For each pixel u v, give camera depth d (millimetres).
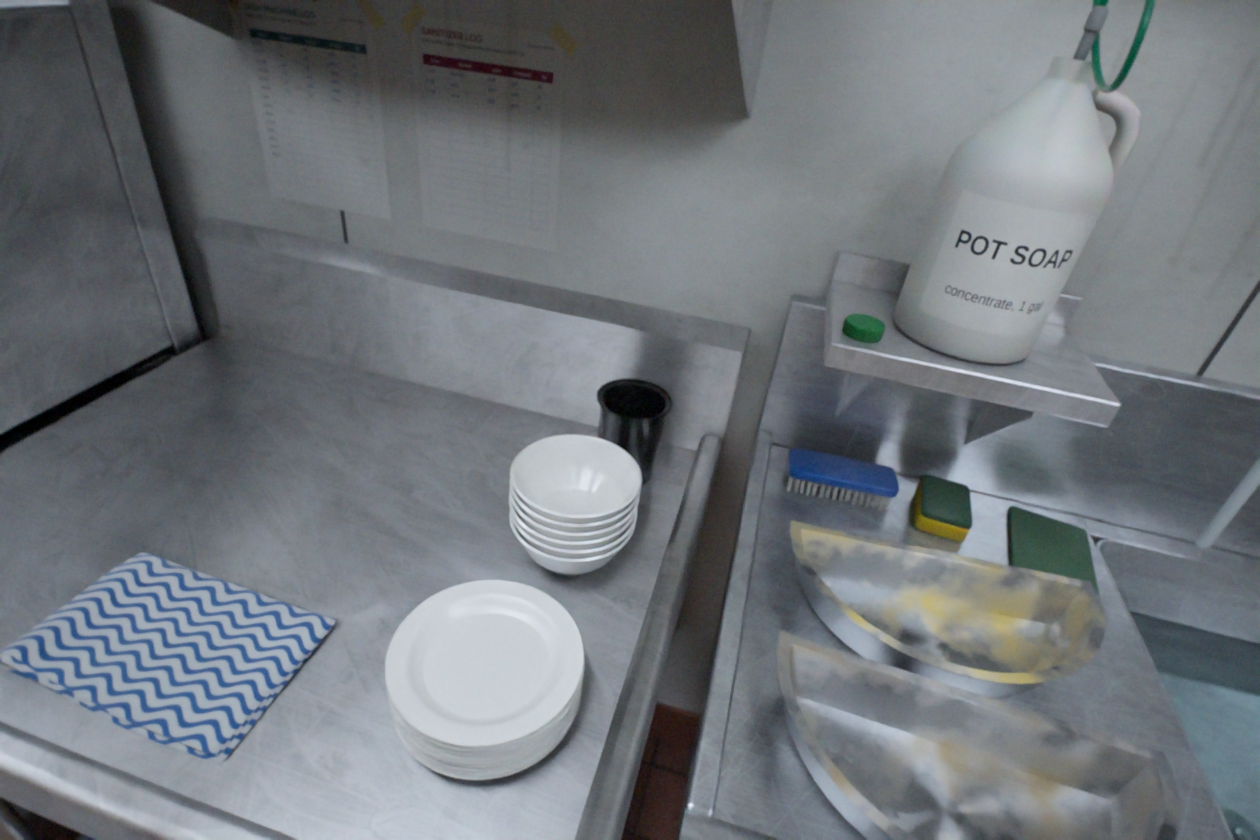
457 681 596
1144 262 780
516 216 960
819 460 924
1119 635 757
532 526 723
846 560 771
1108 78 699
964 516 859
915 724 621
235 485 861
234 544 778
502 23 828
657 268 946
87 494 819
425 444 976
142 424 944
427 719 550
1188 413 825
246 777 564
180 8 838
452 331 1044
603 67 825
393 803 559
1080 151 604
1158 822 519
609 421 889
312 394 1052
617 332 967
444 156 940
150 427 940
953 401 898
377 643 688
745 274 917
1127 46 681
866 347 718
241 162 1034
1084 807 582
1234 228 739
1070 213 618
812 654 622
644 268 951
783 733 614
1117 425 856
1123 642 749
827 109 784
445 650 621
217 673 634
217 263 1097
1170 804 529
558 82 847
